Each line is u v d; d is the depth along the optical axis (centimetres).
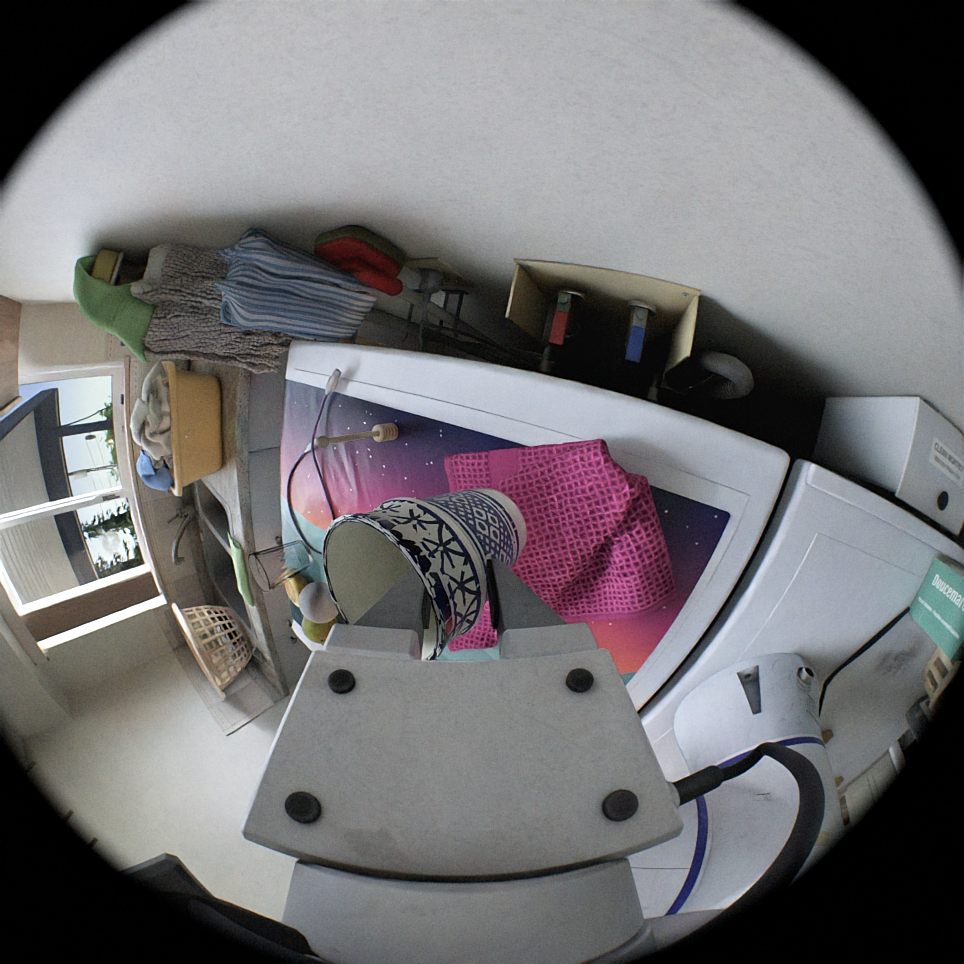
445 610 10.2
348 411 39.7
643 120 6.7
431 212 22.0
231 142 9.3
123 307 21.8
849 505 14.3
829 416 26.0
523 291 34.0
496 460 30.1
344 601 14.3
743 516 20.4
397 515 12.4
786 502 19.2
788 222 7.5
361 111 9.1
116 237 16.3
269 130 9.3
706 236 13.6
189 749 59.5
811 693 12.3
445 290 49.7
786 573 18.5
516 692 5.2
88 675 51.4
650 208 13.6
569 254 25.3
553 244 24.0
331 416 41.6
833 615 14.8
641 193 12.4
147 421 56.6
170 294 25.3
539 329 43.5
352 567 15.2
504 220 21.5
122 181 7.8
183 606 108.2
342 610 14.0
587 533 25.1
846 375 17.8
